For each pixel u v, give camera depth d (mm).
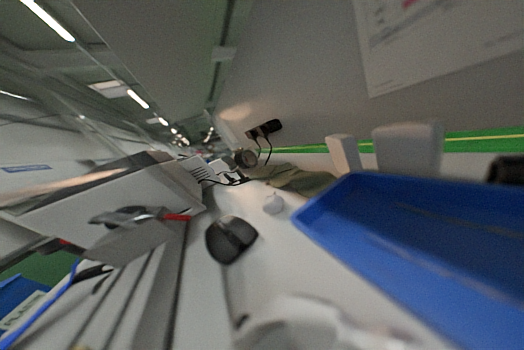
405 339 71
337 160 266
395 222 146
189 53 435
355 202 194
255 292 135
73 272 210
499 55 131
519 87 135
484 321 76
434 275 100
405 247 122
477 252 103
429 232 126
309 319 90
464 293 88
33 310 235
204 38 399
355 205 189
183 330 127
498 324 74
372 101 233
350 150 217
